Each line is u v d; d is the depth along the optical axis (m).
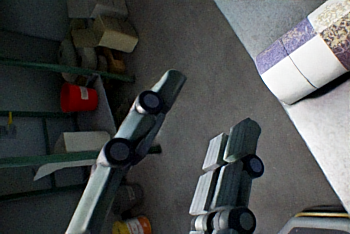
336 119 0.279
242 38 0.376
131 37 2.105
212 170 0.175
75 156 1.464
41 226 1.738
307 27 0.236
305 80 0.249
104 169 0.108
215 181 0.160
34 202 1.797
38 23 2.556
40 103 2.281
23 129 2.048
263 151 1.263
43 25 2.600
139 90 2.148
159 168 1.918
